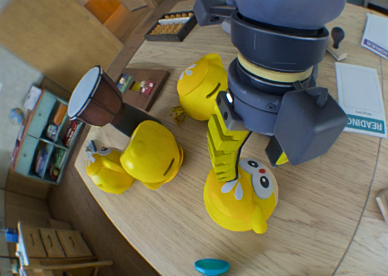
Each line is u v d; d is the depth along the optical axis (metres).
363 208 0.177
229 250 0.246
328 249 0.180
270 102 0.071
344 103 0.244
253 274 0.213
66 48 1.754
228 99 0.094
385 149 0.184
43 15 1.274
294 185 0.244
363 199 0.181
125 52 2.373
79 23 1.751
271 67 0.064
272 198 0.193
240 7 0.057
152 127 0.286
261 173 0.197
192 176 0.326
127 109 0.315
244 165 0.204
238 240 0.247
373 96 0.217
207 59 0.285
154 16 2.508
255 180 0.188
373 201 0.170
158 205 0.332
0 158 1.289
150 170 0.267
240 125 0.091
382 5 0.635
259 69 0.068
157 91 0.447
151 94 0.442
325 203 0.211
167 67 0.484
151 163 0.264
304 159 0.064
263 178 0.192
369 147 0.202
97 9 3.942
